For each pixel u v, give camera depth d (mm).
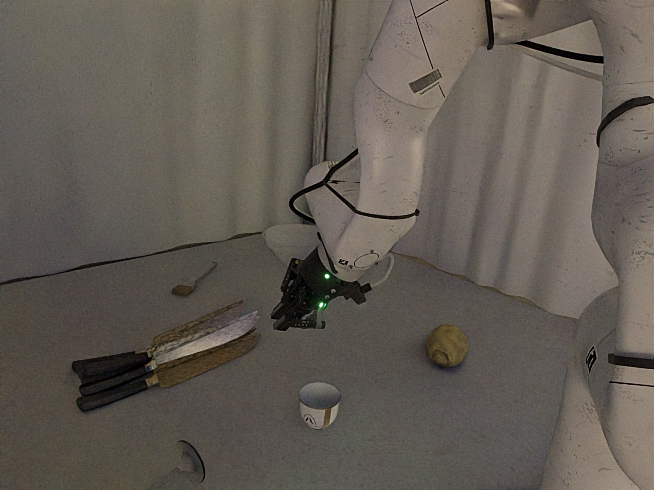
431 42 375
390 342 932
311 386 706
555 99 1025
